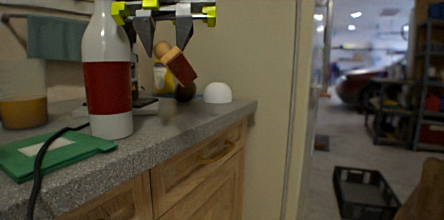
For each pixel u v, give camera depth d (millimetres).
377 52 11260
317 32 905
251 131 917
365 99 4804
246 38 863
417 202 755
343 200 1457
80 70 826
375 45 11250
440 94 2717
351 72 5161
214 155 657
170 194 473
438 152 2517
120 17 328
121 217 364
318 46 1014
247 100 821
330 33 753
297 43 789
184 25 321
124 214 368
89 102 354
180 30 321
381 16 8024
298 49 783
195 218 589
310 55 766
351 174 1915
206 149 605
